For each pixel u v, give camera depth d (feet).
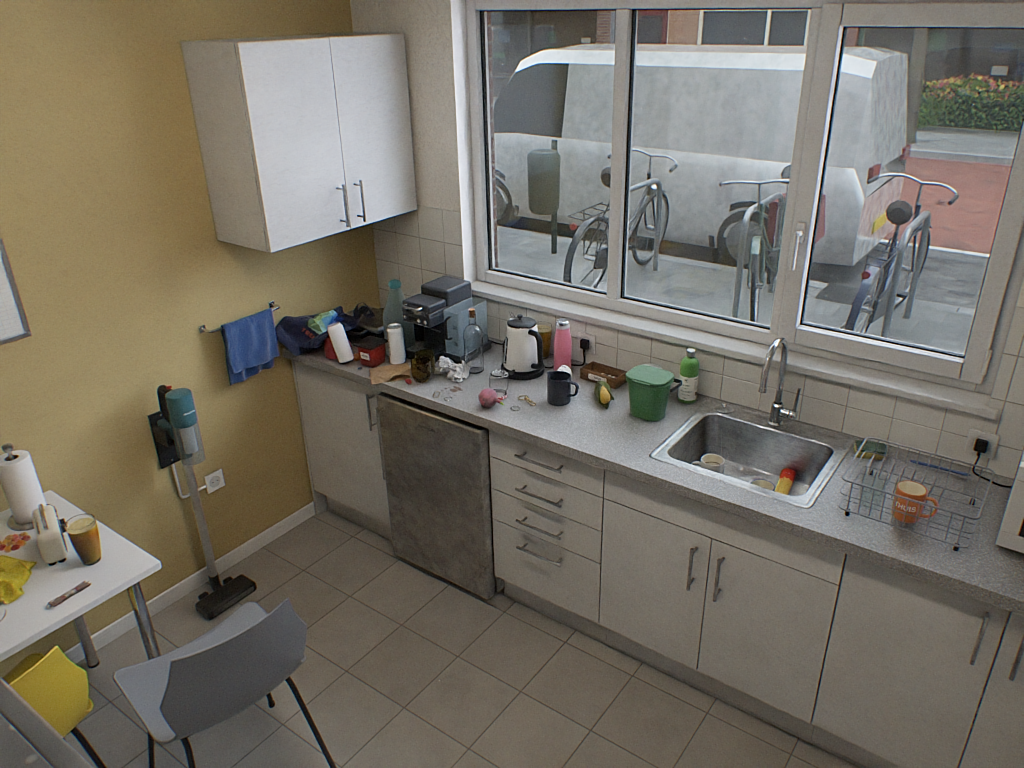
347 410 11.223
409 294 12.385
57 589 7.579
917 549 7.064
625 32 9.057
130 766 8.585
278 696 9.436
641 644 9.750
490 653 10.015
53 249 8.549
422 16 10.299
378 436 11.015
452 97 10.494
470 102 10.694
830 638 7.826
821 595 7.705
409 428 10.329
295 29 10.329
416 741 8.834
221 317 10.490
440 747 8.758
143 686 7.627
